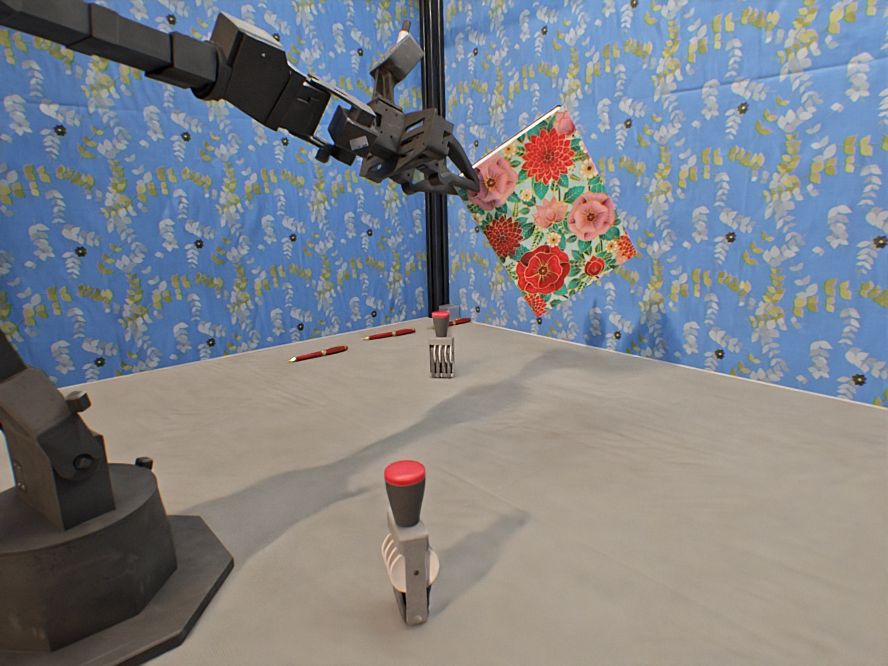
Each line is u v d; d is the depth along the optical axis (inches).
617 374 36.94
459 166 24.47
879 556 17.95
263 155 43.00
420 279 54.95
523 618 15.69
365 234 50.05
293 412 31.67
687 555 18.25
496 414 30.61
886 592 16.34
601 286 42.09
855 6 28.06
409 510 15.02
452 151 23.76
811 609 15.75
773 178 32.13
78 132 35.22
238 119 41.37
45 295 35.47
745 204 33.49
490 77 46.93
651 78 36.55
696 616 15.60
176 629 15.11
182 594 16.47
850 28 28.36
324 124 45.83
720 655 14.27
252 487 23.37
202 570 17.54
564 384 35.24
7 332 34.52
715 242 35.19
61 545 14.26
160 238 39.25
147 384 37.38
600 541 19.11
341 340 47.99
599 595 16.52
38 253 34.89
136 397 34.86
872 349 29.90
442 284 55.31
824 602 16.01
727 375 36.01
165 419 31.12
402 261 53.18
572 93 41.22
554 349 43.42
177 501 22.41
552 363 39.77
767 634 14.90
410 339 47.73
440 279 54.57
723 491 22.11
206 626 15.70
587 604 16.17
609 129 39.44
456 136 51.18
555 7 41.10
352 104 20.98
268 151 43.20
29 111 33.50
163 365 40.74
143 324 39.43
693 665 13.98
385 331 50.91
